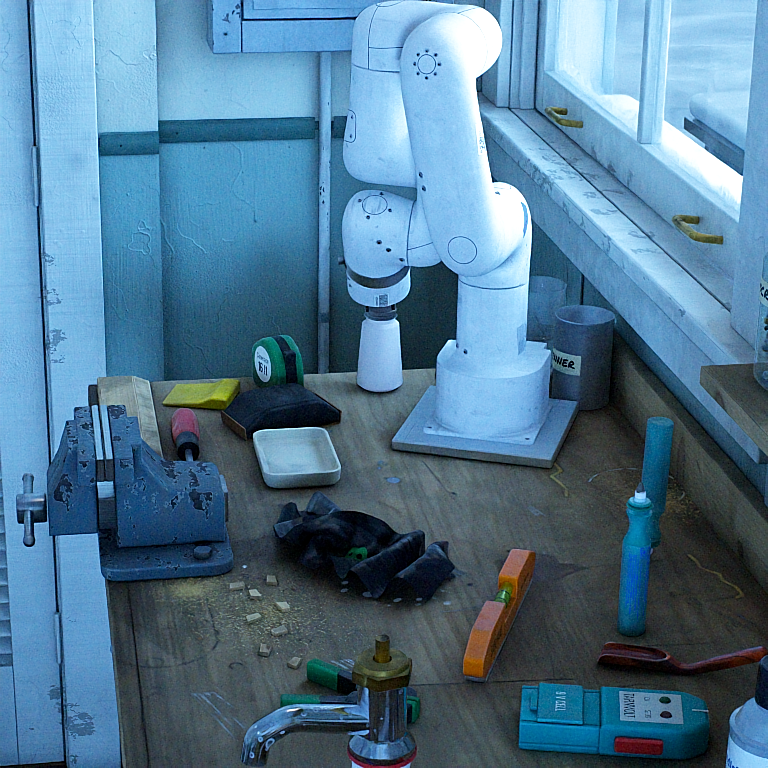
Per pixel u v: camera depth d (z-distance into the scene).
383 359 2.316
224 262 2.992
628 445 2.190
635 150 2.369
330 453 2.121
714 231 2.103
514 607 1.773
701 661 1.688
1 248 2.850
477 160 1.985
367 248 2.158
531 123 2.748
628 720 1.559
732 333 1.893
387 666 1.428
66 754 3.169
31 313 2.894
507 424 2.159
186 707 1.625
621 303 2.279
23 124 2.791
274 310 3.034
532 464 2.124
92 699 3.118
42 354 2.920
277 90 2.911
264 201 2.968
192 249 2.975
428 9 2.062
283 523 1.920
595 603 1.819
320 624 1.770
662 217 2.279
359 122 2.111
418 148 1.997
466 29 1.990
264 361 2.314
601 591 1.843
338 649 1.725
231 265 2.995
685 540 1.954
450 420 2.176
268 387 2.245
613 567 1.892
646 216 2.292
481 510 2.015
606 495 2.057
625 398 2.268
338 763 1.546
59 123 2.778
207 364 3.046
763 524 1.842
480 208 1.998
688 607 1.814
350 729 1.437
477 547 1.930
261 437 2.163
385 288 2.217
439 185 1.997
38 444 2.970
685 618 1.793
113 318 2.918
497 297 2.126
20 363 2.918
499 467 2.124
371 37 2.072
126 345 2.937
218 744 1.570
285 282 3.021
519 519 1.995
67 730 3.153
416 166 2.011
